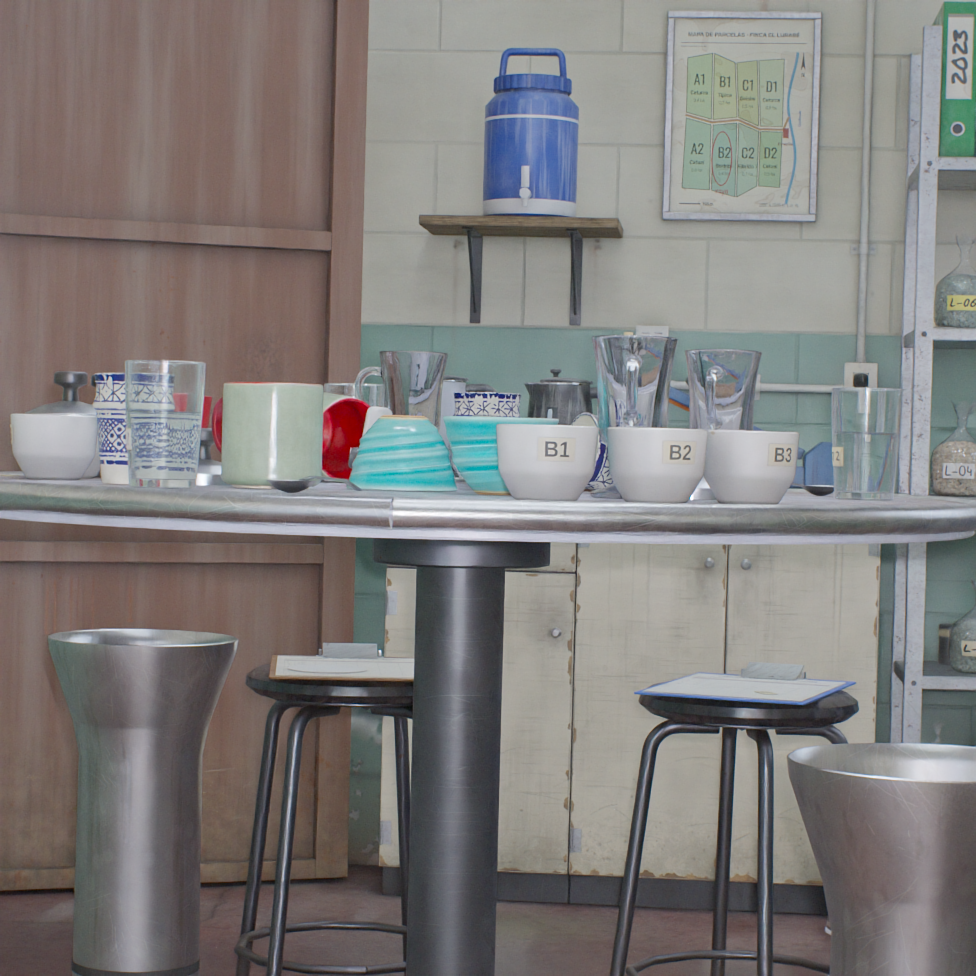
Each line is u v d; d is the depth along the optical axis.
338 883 5.015
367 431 2.231
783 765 4.754
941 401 5.093
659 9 5.135
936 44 4.707
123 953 2.783
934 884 1.811
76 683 2.778
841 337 5.111
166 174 4.877
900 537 2.046
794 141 5.101
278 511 1.874
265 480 2.122
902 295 5.097
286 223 4.965
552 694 4.796
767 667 3.358
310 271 4.986
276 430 2.121
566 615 4.790
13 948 4.306
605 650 4.784
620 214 5.152
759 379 5.126
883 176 5.096
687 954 3.356
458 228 5.017
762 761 3.080
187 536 4.914
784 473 2.025
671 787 4.777
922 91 4.712
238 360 4.940
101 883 2.789
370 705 3.239
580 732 4.792
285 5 4.951
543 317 5.173
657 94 5.139
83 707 2.785
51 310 4.807
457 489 2.236
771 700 3.051
